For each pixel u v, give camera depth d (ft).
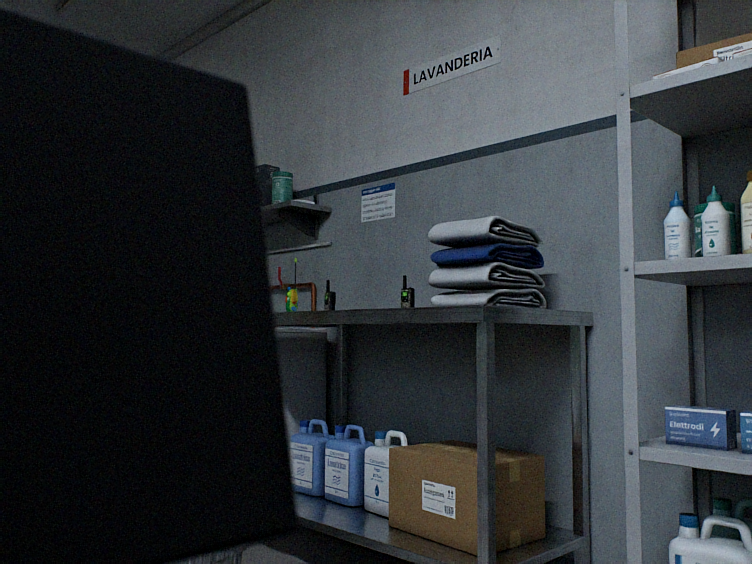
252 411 0.886
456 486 6.416
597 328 7.092
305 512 7.658
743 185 6.163
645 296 6.747
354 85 10.153
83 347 0.756
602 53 7.262
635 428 5.210
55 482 0.697
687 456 4.928
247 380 0.894
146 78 0.919
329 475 8.195
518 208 7.900
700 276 5.369
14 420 0.686
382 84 9.712
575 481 6.917
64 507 0.696
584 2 7.459
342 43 10.422
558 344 7.407
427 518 6.688
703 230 5.260
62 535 0.687
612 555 6.813
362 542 6.757
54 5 12.595
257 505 0.852
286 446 0.908
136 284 0.822
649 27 6.904
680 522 5.258
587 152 7.310
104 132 0.851
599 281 7.111
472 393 8.199
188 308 0.863
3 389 0.687
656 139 6.773
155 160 0.891
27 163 0.771
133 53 0.915
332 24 10.630
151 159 0.888
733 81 5.052
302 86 11.088
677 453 4.980
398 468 7.061
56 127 0.808
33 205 0.762
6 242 0.730
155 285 0.840
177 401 0.816
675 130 6.248
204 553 0.790
